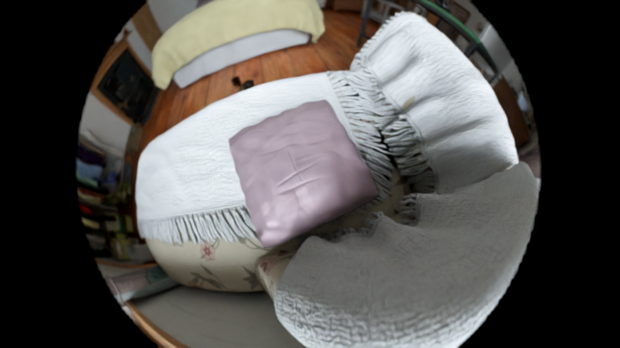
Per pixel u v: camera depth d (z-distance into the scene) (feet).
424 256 0.308
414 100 1.038
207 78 3.509
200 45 2.212
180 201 1.128
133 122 2.566
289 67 3.464
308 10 2.253
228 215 1.104
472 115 0.530
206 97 3.276
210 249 1.044
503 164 0.313
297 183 0.873
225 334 0.408
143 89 2.970
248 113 1.371
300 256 0.746
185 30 1.490
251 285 0.981
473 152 0.608
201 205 1.125
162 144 1.298
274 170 0.904
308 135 0.955
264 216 0.860
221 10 1.549
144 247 1.544
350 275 0.417
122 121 1.988
